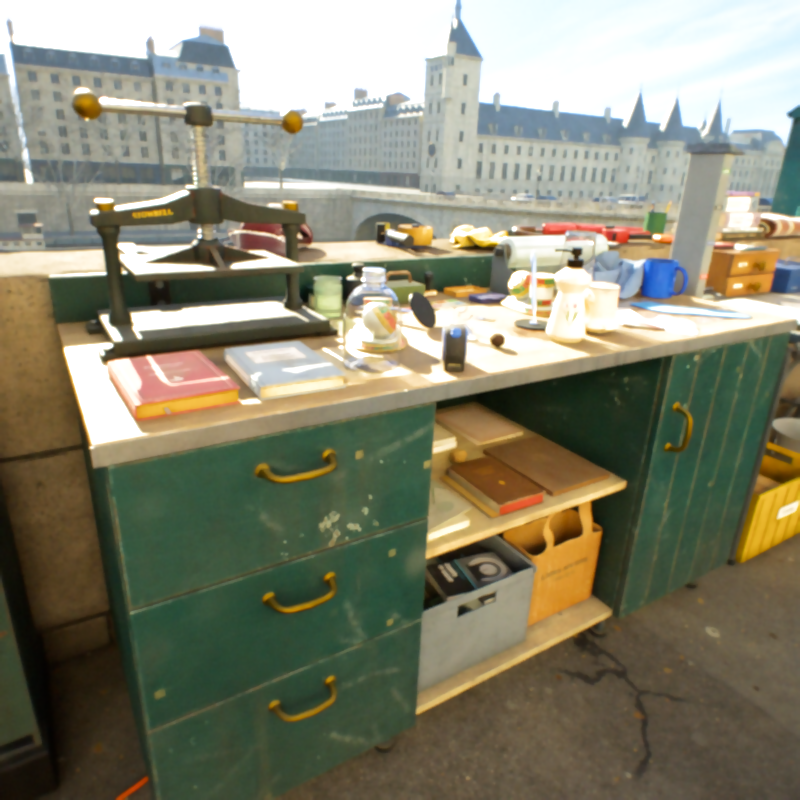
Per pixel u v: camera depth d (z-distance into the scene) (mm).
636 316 1359
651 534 1378
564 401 1465
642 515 1329
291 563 854
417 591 1015
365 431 848
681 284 1657
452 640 1190
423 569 1005
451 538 1104
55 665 1365
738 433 1445
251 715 906
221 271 980
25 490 1234
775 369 1440
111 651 1410
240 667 865
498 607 1237
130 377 799
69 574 1339
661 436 1266
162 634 779
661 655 1462
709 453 1400
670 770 1178
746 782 1160
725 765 1192
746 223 2411
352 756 1065
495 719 1273
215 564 788
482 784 1136
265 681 900
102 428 696
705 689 1369
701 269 1604
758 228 2440
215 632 823
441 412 1682
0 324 1117
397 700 1081
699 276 1611
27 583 1296
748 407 1429
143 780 1112
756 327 1323
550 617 1404
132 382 781
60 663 1371
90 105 884
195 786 893
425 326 1181
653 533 1382
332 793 1109
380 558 944
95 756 1161
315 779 1134
